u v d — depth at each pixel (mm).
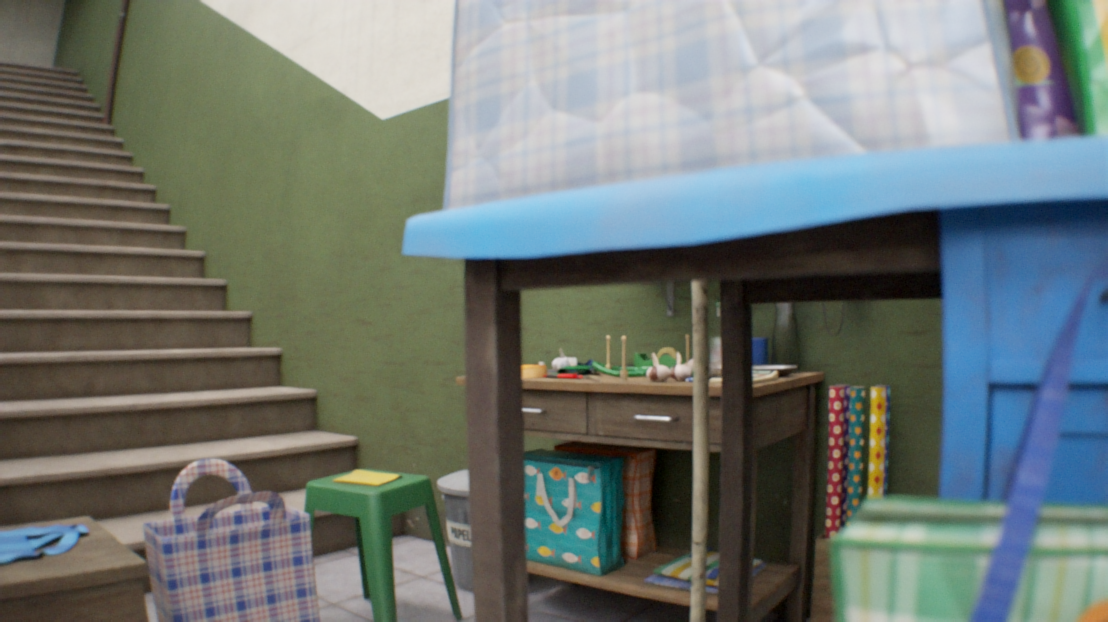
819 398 2006
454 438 2862
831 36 457
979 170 373
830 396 1858
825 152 471
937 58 420
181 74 4619
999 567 294
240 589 1619
